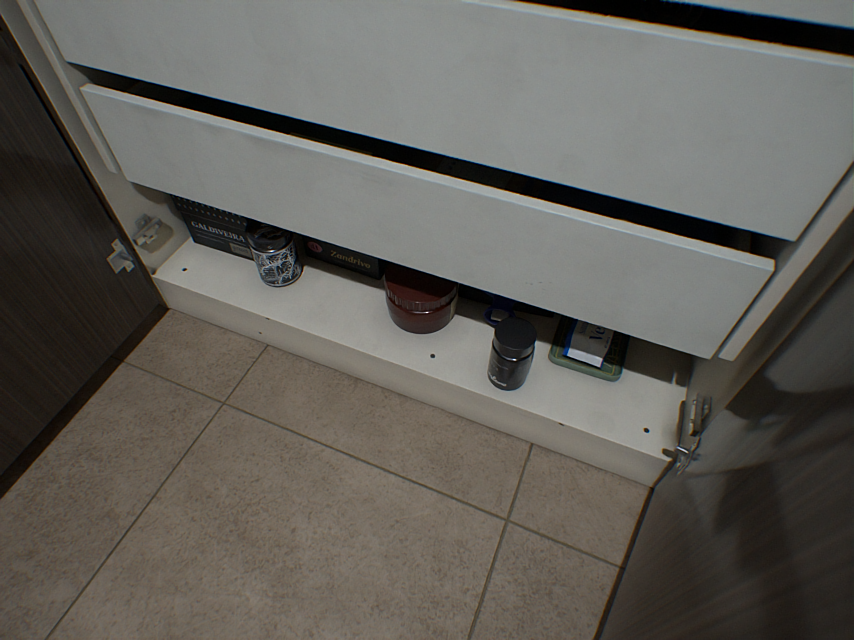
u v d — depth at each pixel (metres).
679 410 0.776
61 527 0.764
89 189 0.770
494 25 0.424
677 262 0.516
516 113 0.470
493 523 0.768
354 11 0.461
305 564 0.734
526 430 0.821
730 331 0.558
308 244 0.944
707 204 0.461
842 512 0.255
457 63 0.458
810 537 0.273
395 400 0.895
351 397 0.898
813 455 0.314
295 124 0.765
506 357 0.736
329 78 0.521
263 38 0.518
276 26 0.502
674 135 0.430
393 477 0.811
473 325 0.873
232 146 0.646
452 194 0.565
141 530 0.762
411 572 0.727
